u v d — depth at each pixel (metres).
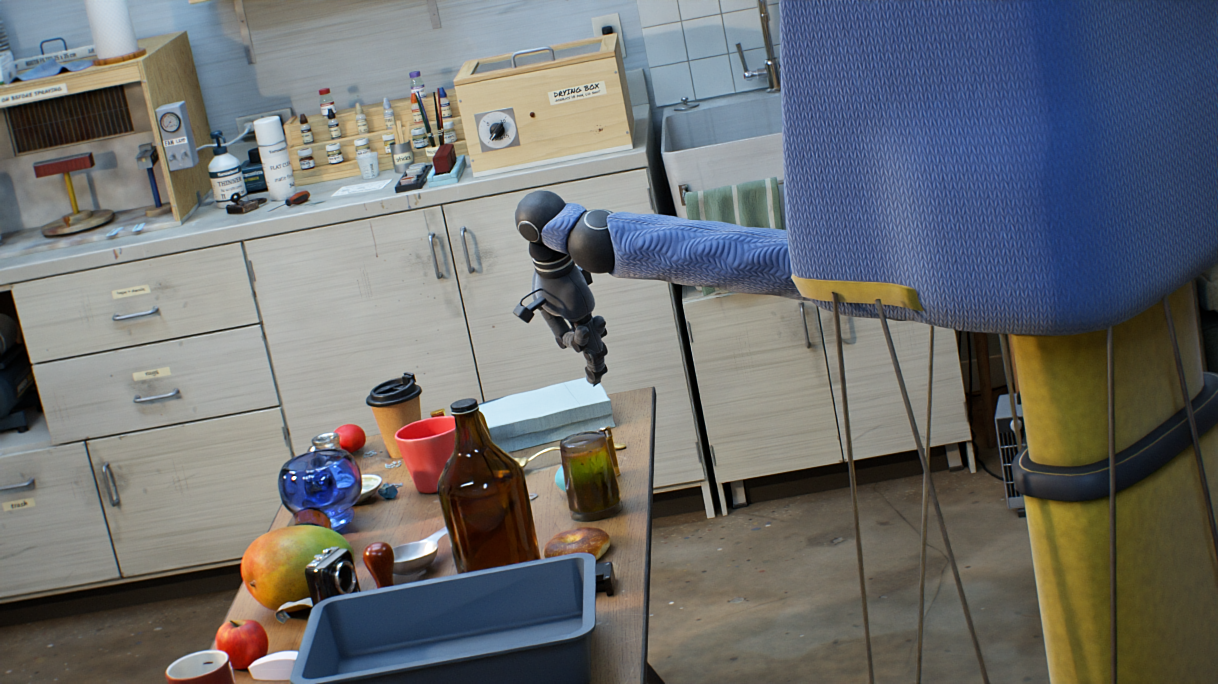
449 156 5.062
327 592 2.888
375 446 3.739
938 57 2.181
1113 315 2.176
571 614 2.856
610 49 4.969
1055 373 2.279
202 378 5.123
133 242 5.059
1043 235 2.139
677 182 5.002
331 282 5.055
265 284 5.060
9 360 5.359
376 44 5.528
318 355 5.103
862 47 2.238
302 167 5.350
